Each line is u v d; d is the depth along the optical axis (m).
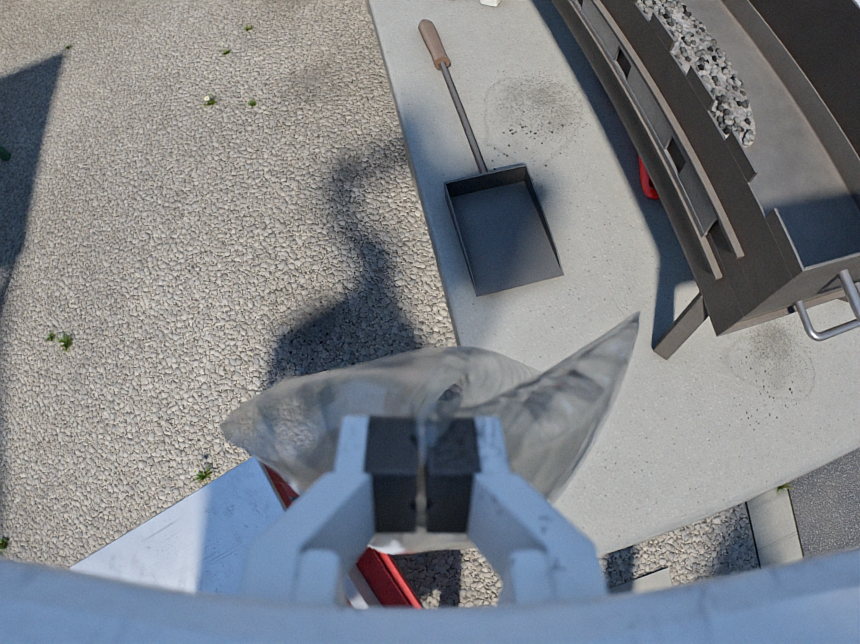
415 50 0.701
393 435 0.096
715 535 1.183
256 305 1.461
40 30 2.062
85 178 1.680
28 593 0.051
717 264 0.409
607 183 0.611
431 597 1.190
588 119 0.644
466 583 1.197
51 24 2.069
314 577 0.068
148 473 1.321
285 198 1.570
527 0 0.730
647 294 0.563
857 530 1.138
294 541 0.073
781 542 1.155
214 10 1.938
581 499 0.499
